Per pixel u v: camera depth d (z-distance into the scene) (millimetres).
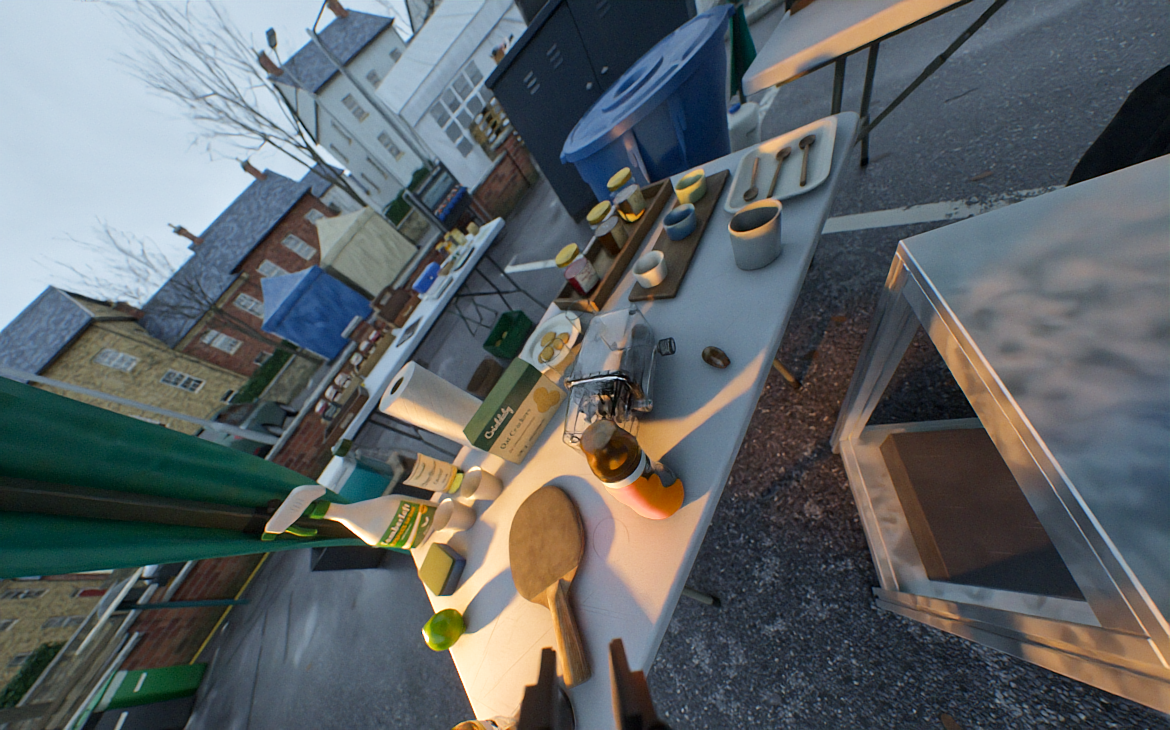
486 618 426
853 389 569
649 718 96
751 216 428
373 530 526
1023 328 232
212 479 559
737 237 409
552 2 1764
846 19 626
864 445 693
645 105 846
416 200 3706
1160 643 150
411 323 1832
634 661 294
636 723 90
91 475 458
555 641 351
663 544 333
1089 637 188
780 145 539
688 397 406
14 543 375
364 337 3940
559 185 2592
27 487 399
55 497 413
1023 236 259
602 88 2125
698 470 350
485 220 4780
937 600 377
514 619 398
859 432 680
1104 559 171
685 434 382
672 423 402
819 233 432
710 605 810
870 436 694
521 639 378
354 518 503
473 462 646
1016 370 224
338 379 1815
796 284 395
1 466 403
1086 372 202
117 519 458
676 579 310
